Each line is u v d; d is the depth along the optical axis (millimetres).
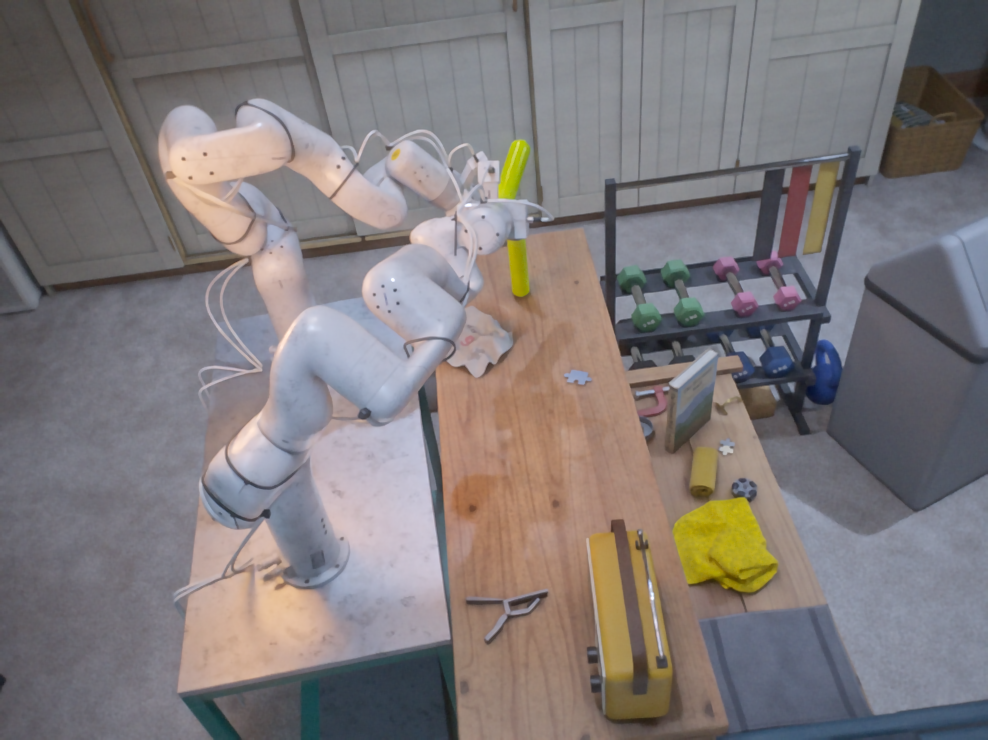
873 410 2423
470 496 1497
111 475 2840
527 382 1684
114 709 2248
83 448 2942
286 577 1437
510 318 1826
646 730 1180
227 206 1417
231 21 2922
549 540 1416
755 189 3524
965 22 3786
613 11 2958
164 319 3412
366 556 1463
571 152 3333
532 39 3000
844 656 1687
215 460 1130
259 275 1591
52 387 3183
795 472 2583
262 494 1124
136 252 3467
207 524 1545
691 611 1301
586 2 2936
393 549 1468
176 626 2408
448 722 1934
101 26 2888
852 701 1624
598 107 3211
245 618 1400
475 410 1643
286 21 2939
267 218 1565
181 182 1385
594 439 1563
